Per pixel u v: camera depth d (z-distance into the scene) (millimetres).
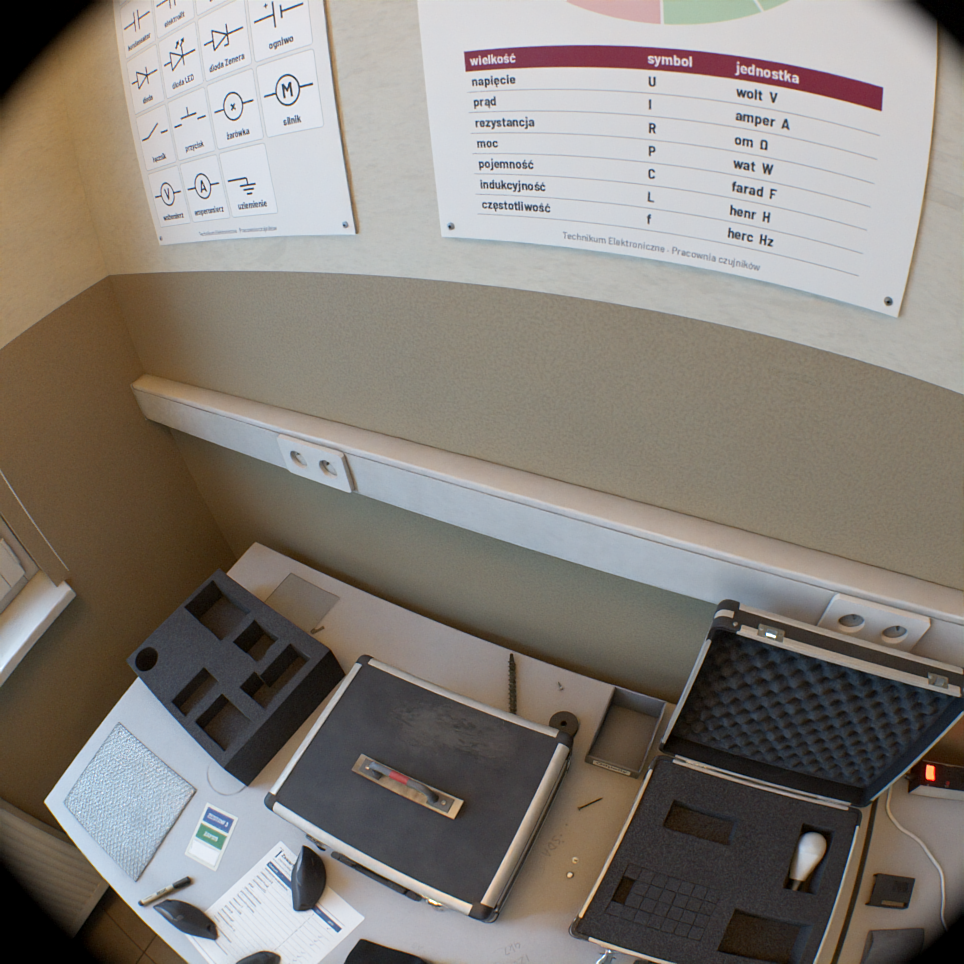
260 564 1280
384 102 516
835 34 286
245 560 1291
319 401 913
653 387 622
